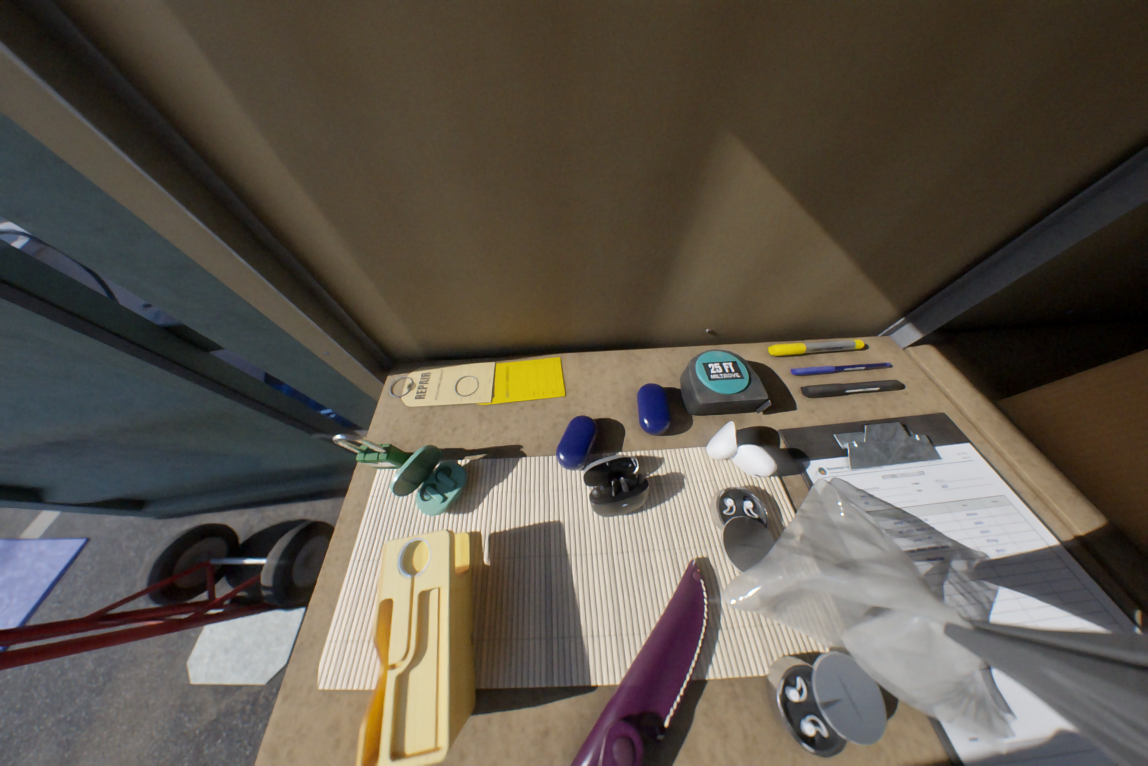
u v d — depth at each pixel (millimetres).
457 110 186
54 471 713
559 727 206
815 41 163
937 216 261
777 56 168
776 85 180
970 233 277
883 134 204
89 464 711
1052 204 252
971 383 354
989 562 244
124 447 668
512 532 282
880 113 193
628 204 246
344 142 198
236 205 220
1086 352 372
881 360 381
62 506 833
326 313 320
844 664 202
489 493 304
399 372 407
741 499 277
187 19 146
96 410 499
